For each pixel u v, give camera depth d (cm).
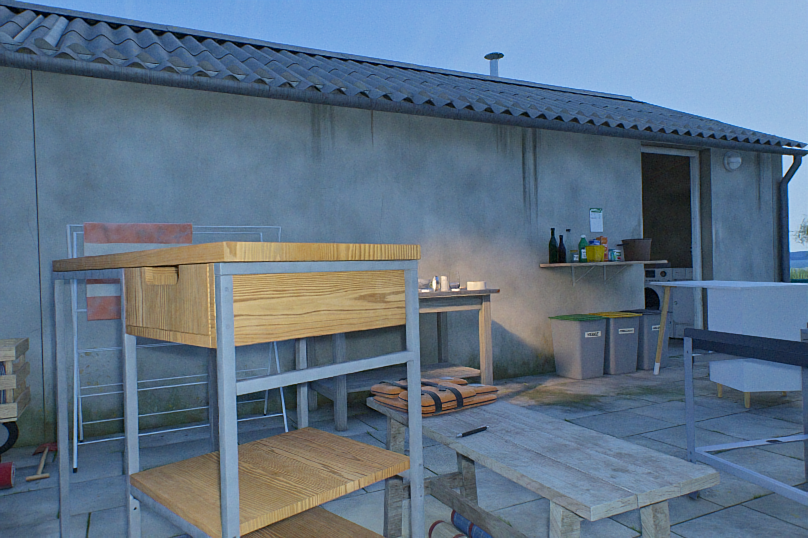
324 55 590.1
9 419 267.3
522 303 475.1
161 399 350.2
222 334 97.8
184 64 357.3
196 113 360.3
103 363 336.3
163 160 351.5
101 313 280.1
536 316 481.7
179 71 353.3
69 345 328.7
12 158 317.3
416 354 132.4
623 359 473.4
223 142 367.5
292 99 366.9
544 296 485.7
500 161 465.8
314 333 114.6
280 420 355.9
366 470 127.8
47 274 324.1
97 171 335.5
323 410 378.0
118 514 223.3
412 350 131.9
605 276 516.7
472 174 453.5
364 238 411.3
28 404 302.1
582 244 490.2
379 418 353.4
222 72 362.1
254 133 376.4
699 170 594.4
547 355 486.7
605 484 120.0
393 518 195.5
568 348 460.0
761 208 620.2
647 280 707.0
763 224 621.7
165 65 339.2
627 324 473.5
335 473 126.5
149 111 348.2
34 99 322.0
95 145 335.2
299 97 366.6
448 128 443.7
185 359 356.5
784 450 275.8
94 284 278.7
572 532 121.9
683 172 725.0
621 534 194.4
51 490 251.4
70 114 329.7
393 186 422.0
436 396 179.1
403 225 425.5
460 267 447.9
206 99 363.0
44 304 323.4
